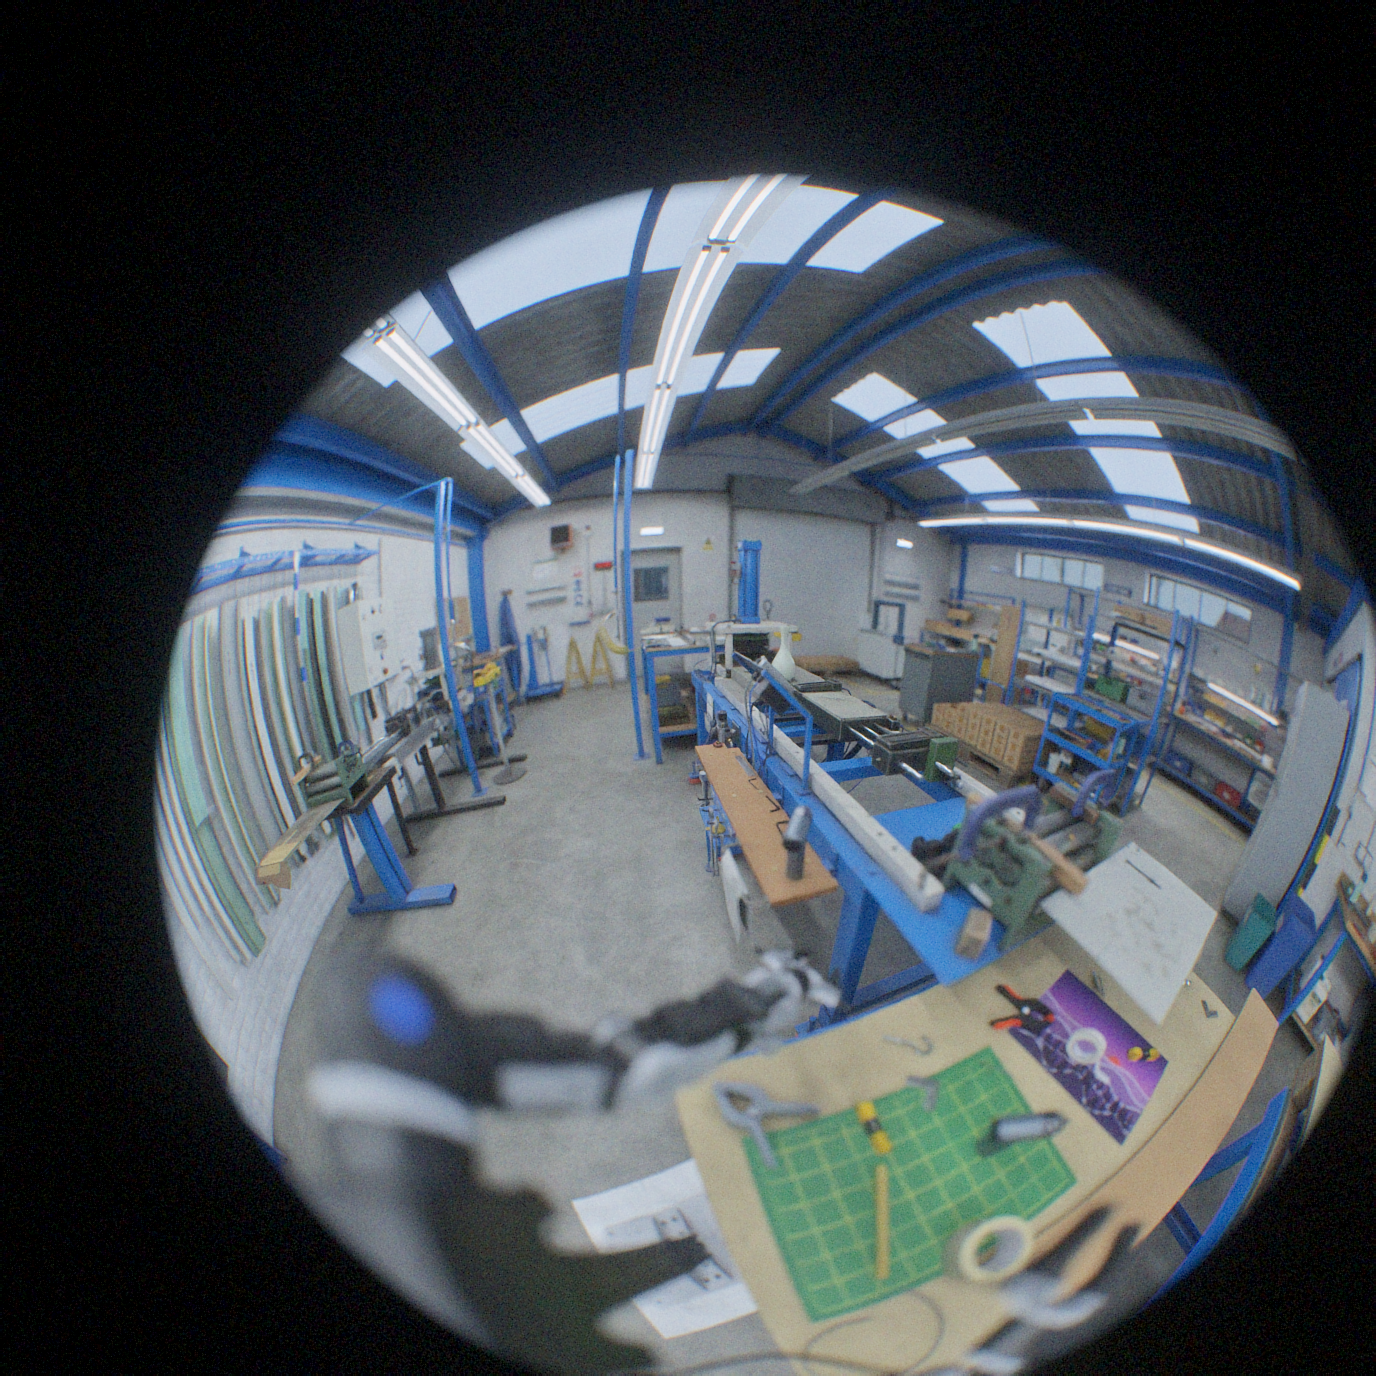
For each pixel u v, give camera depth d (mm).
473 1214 50
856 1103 512
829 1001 532
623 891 1869
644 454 2790
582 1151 777
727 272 448
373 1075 72
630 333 1121
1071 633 2762
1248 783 2366
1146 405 534
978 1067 544
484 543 3937
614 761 3207
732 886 877
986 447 3002
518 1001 1230
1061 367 1064
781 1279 238
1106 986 643
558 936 1566
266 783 698
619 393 2015
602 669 5671
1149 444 1212
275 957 613
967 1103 485
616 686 5593
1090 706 2338
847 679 6124
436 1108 88
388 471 1046
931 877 761
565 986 1342
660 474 4465
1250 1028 332
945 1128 451
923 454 4027
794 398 3326
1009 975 722
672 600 5831
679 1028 325
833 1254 275
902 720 4383
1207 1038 405
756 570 2199
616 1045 276
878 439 3975
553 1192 615
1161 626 2000
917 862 804
